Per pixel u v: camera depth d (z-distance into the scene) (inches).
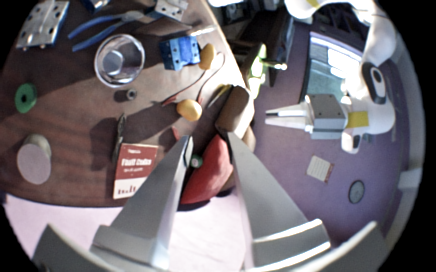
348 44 42.84
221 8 38.90
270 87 62.11
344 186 35.40
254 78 37.38
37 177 4.19
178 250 13.81
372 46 4.41
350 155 37.25
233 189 57.04
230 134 4.58
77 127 8.85
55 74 5.24
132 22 8.88
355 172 33.98
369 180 28.26
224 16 41.63
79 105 8.43
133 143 15.34
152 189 2.50
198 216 26.18
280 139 54.32
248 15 52.01
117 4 6.43
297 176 47.12
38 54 2.76
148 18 9.89
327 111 8.14
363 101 6.09
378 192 22.66
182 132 22.42
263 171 2.74
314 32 56.46
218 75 24.34
